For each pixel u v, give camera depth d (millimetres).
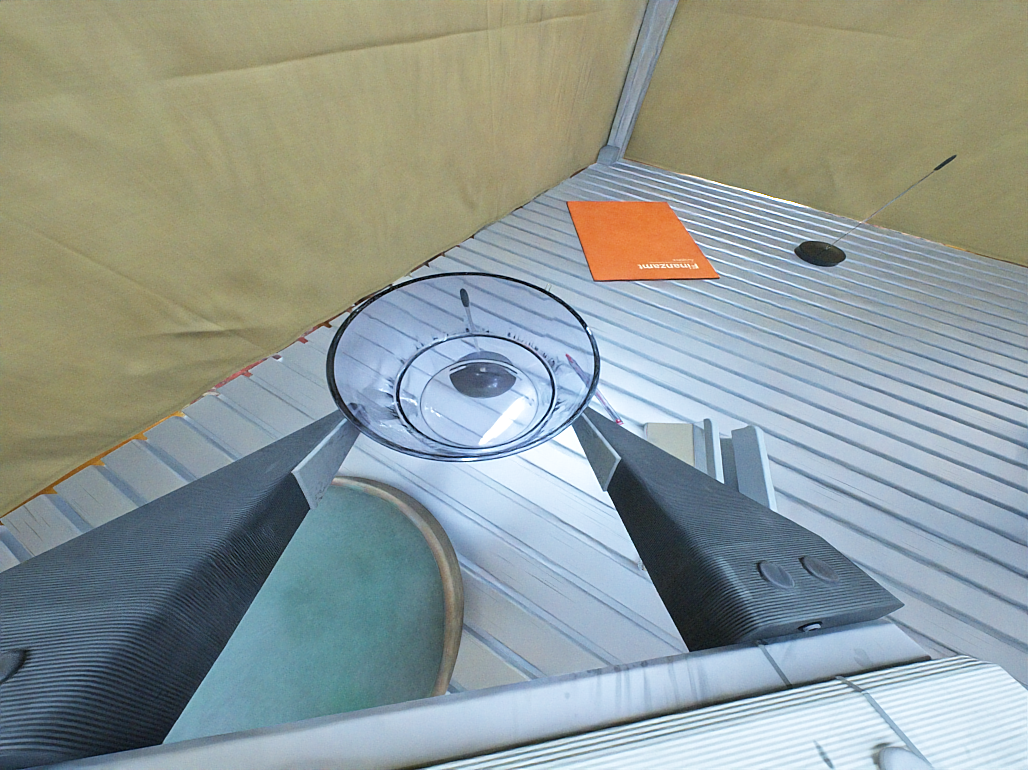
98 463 943
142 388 294
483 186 493
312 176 291
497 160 472
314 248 342
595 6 430
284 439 72
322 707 202
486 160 459
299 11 220
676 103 626
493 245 541
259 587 53
